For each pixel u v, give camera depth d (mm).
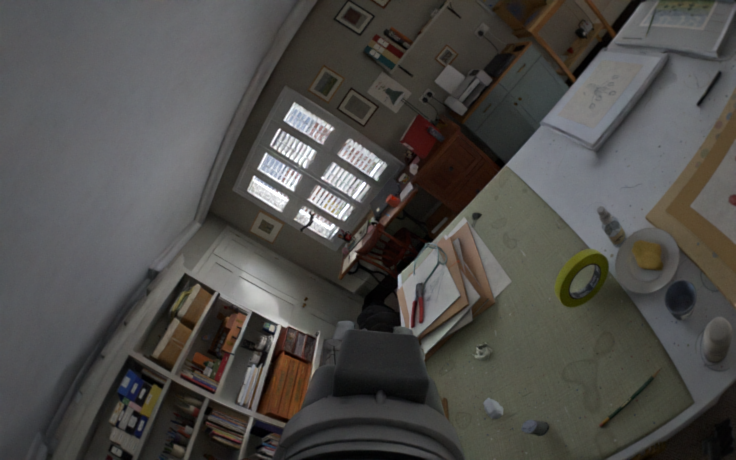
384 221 2565
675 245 333
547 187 746
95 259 1191
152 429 1415
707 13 247
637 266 404
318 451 67
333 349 162
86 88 595
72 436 823
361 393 85
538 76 1933
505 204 889
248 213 3292
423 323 886
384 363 93
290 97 2520
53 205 691
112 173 1040
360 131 2744
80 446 833
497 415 492
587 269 516
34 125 438
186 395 1613
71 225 863
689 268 301
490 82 2035
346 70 2414
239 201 3205
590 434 329
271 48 1973
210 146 2200
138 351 1736
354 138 2743
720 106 270
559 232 636
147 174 1407
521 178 876
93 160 846
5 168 377
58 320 934
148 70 878
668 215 367
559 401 421
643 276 384
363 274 3745
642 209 439
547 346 515
